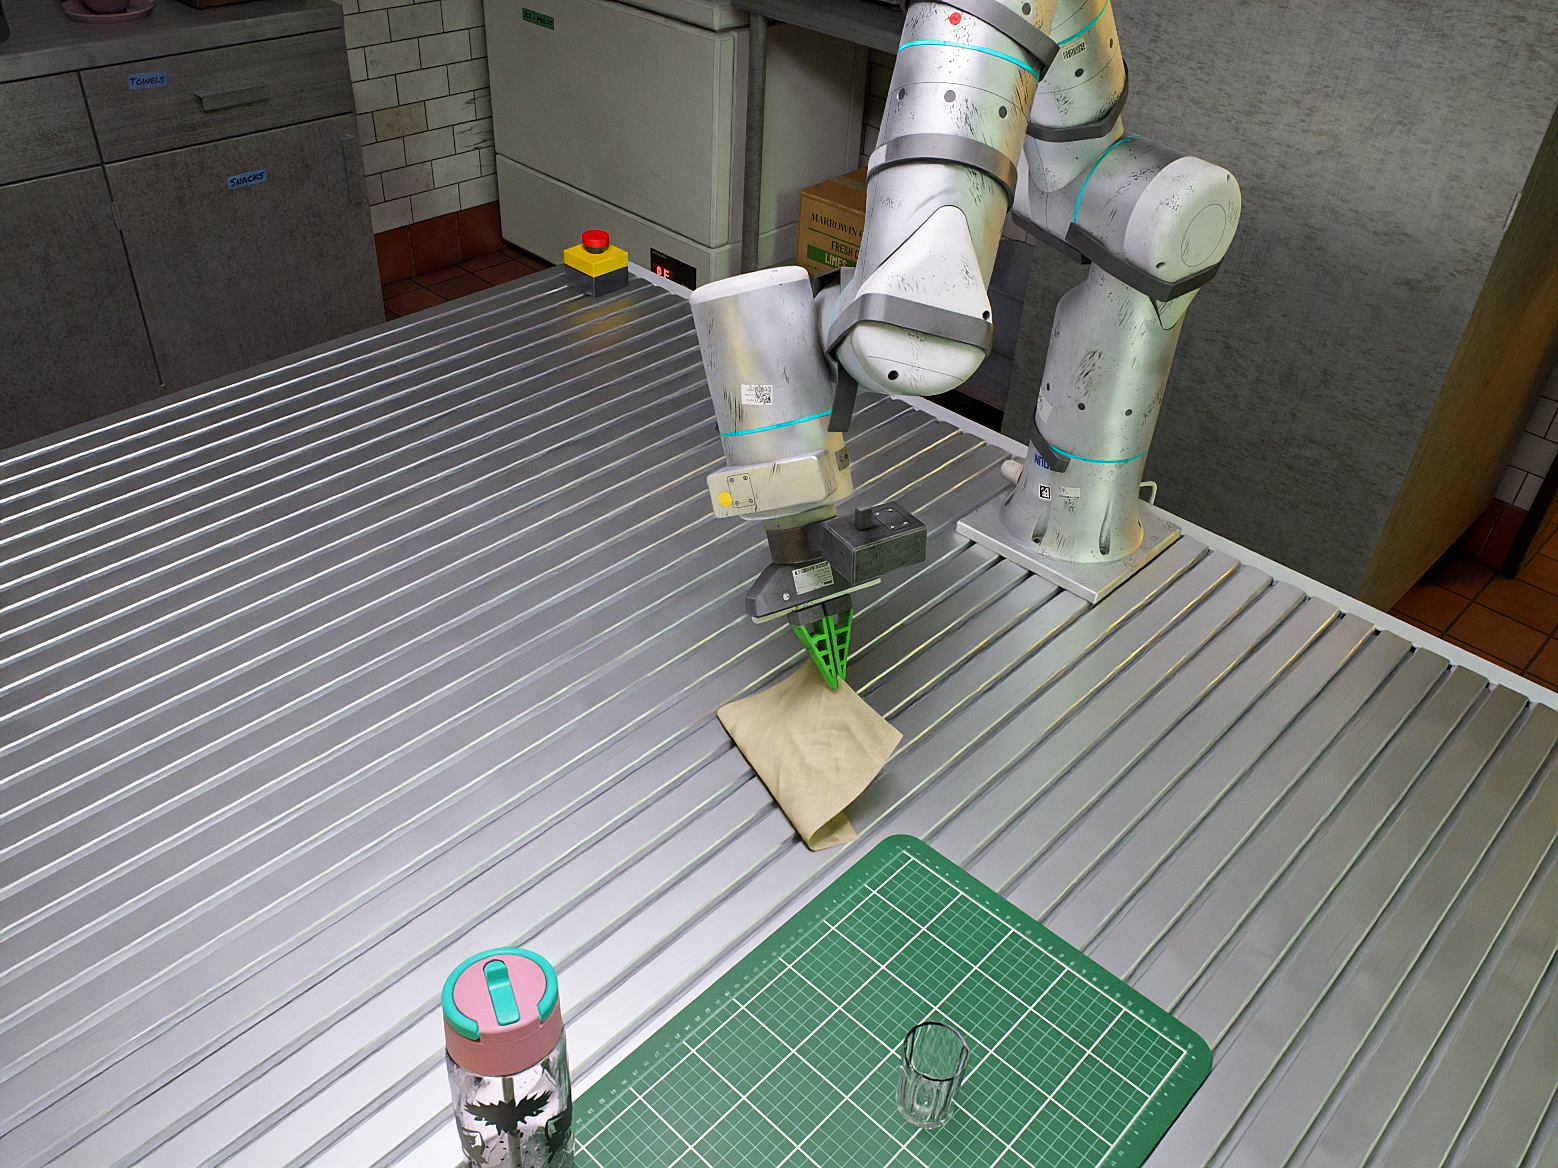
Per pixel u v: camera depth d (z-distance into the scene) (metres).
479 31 3.350
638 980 0.939
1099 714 1.199
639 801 1.082
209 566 1.312
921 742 1.173
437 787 1.083
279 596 1.285
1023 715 1.192
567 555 1.359
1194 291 1.202
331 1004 0.910
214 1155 0.818
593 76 3.090
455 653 1.229
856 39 2.489
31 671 1.172
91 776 1.079
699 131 2.909
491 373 1.673
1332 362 1.900
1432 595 2.575
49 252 2.210
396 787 1.080
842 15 2.507
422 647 1.227
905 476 1.520
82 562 1.307
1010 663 1.253
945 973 0.954
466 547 1.361
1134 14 1.896
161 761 1.090
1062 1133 0.856
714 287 0.984
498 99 3.399
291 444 1.509
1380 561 2.045
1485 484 2.452
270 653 1.211
